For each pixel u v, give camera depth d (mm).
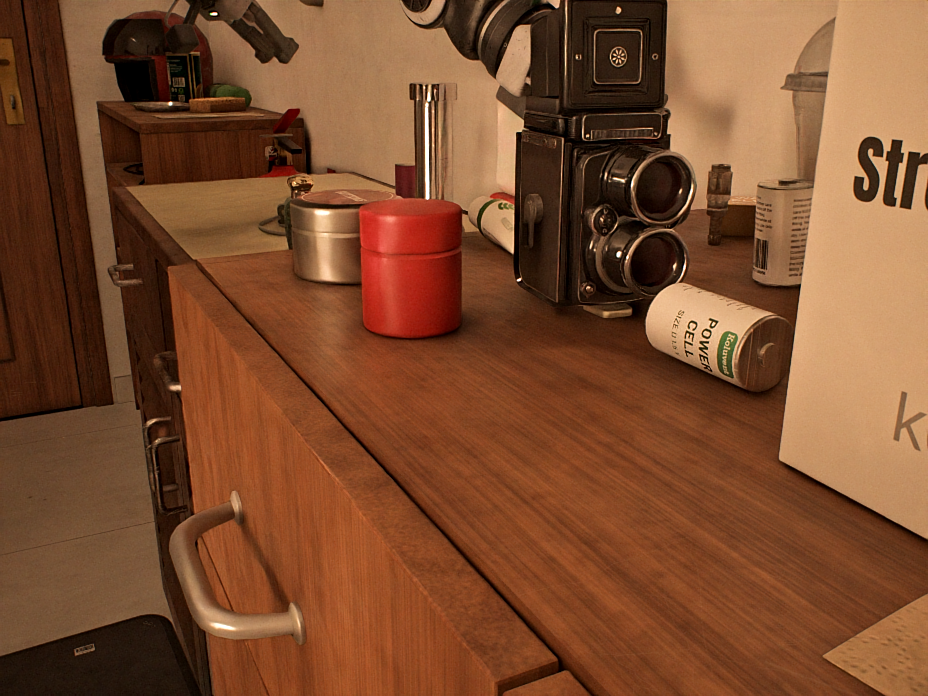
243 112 1893
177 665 1176
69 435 2472
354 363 390
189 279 543
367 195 538
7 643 1607
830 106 255
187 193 1356
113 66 2428
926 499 245
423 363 390
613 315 454
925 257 234
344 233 508
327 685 342
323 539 315
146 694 1123
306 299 490
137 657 1191
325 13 1621
